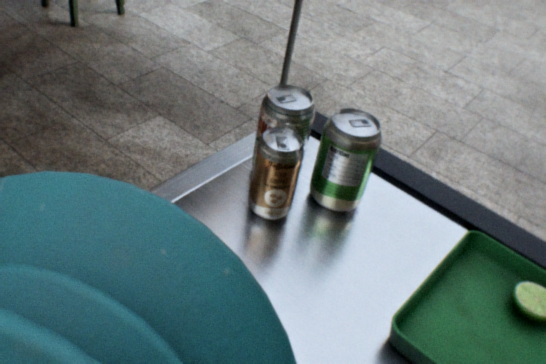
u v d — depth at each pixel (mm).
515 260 568
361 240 603
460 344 500
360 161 582
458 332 511
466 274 571
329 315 517
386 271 570
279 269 557
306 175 687
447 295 546
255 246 580
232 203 631
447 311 530
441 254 597
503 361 489
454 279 564
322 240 597
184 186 647
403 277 565
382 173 720
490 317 528
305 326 505
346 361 479
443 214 674
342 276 558
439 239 616
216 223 602
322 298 533
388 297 542
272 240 589
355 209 644
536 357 495
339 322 512
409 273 570
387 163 732
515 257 567
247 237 589
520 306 519
